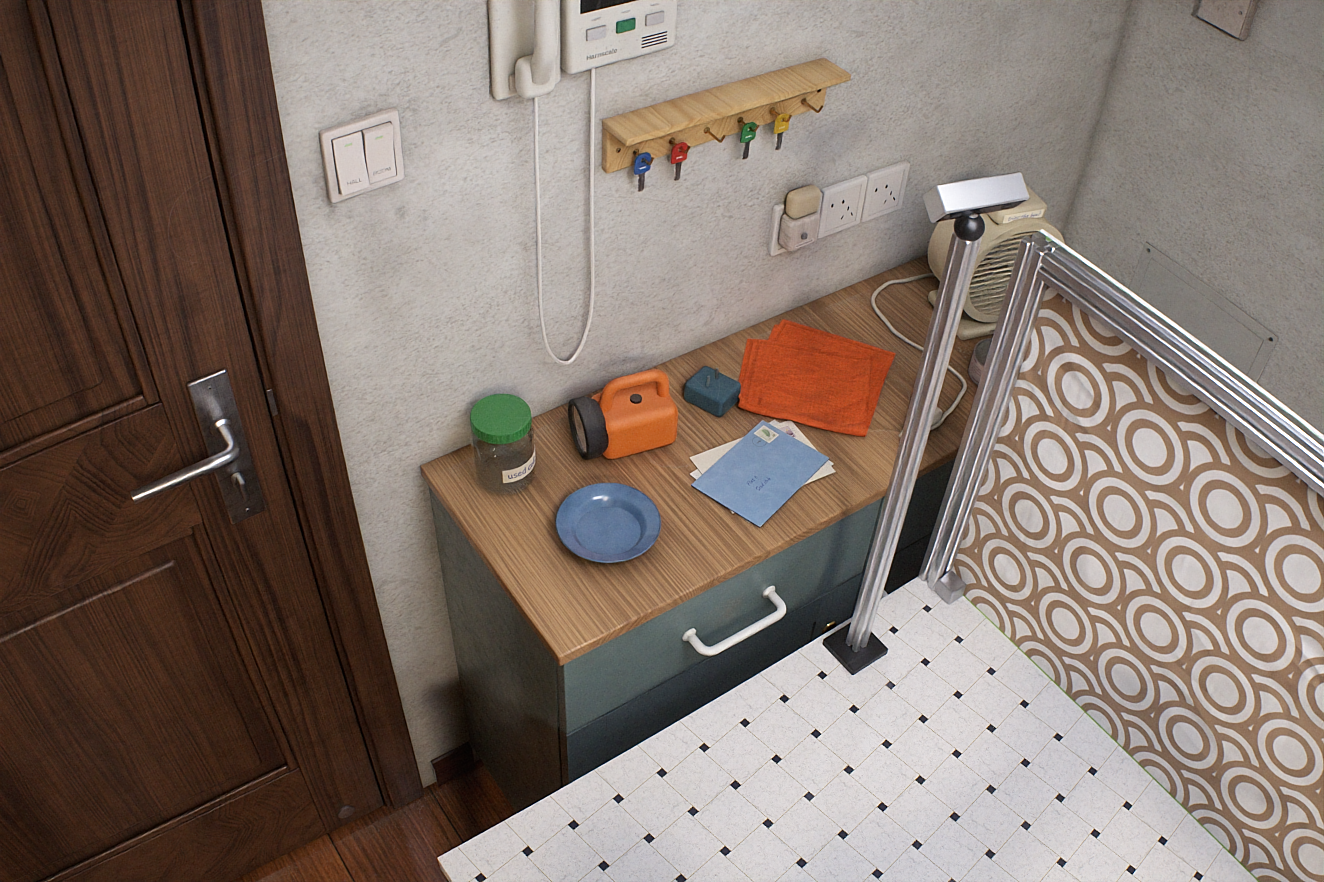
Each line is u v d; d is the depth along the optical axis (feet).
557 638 4.446
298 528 4.845
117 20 3.073
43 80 3.082
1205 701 4.027
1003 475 4.522
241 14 3.253
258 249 3.826
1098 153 6.554
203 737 5.342
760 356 5.601
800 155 5.193
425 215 4.217
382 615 5.543
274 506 4.684
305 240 3.975
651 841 4.200
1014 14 5.408
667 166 4.769
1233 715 3.929
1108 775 4.438
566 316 4.993
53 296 3.517
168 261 3.693
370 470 4.885
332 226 4.006
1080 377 3.970
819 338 5.725
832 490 5.039
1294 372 5.959
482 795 6.784
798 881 4.108
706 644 5.077
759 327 5.776
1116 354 3.787
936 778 4.421
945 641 4.881
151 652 4.788
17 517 3.932
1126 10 5.923
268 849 6.258
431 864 6.452
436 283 4.456
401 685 5.999
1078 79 6.075
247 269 3.859
